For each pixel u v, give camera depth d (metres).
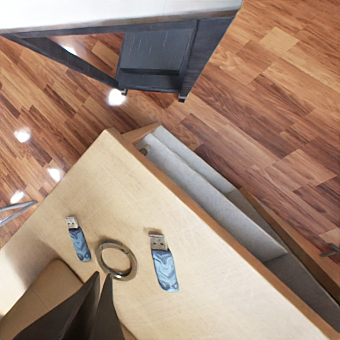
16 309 0.165
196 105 0.854
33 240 0.249
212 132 0.844
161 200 0.153
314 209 0.728
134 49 0.660
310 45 0.654
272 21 0.687
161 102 0.924
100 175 0.177
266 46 0.707
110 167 0.170
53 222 0.222
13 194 1.667
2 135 1.582
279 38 0.687
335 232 0.712
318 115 0.676
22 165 1.530
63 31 0.244
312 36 0.648
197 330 0.160
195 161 0.802
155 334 0.182
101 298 0.102
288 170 0.744
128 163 0.161
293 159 0.730
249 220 0.421
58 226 0.219
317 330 0.120
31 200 1.560
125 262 0.183
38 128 1.363
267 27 0.696
